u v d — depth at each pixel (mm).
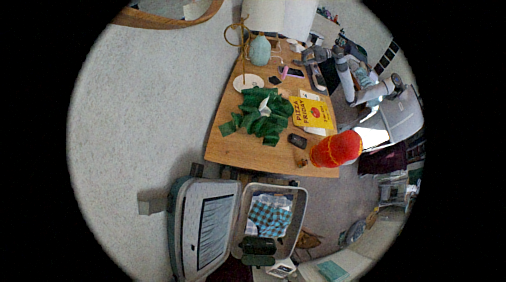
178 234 151
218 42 295
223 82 473
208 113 393
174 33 112
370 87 400
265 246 393
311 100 425
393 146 401
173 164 229
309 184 1000
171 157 220
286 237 480
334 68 608
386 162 466
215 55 314
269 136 343
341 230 742
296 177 1031
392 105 250
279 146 367
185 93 229
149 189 145
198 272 169
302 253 707
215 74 366
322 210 889
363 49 916
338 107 1323
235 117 341
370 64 1198
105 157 56
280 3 156
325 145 261
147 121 136
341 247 610
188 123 275
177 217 165
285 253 386
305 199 469
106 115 54
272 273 402
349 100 581
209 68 307
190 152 309
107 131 59
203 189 275
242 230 511
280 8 179
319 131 380
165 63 134
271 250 417
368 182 917
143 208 106
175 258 124
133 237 63
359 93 510
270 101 375
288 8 416
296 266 501
